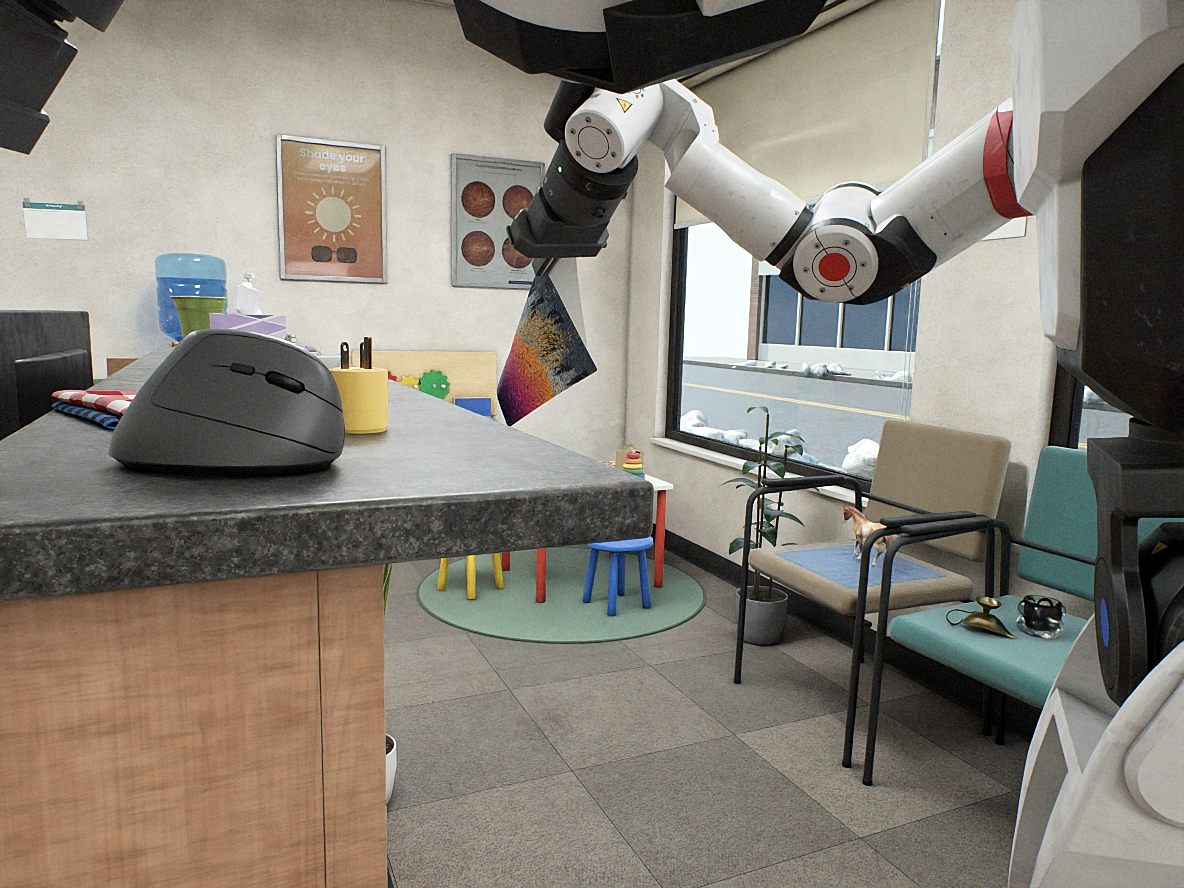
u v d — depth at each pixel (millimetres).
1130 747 443
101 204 3391
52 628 333
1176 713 426
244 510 330
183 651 355
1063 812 477
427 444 506
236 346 399
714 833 1852
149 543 316
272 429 389
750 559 2514
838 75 2959
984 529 2246
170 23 3396
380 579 386
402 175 3866
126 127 3387
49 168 3300
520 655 2806
